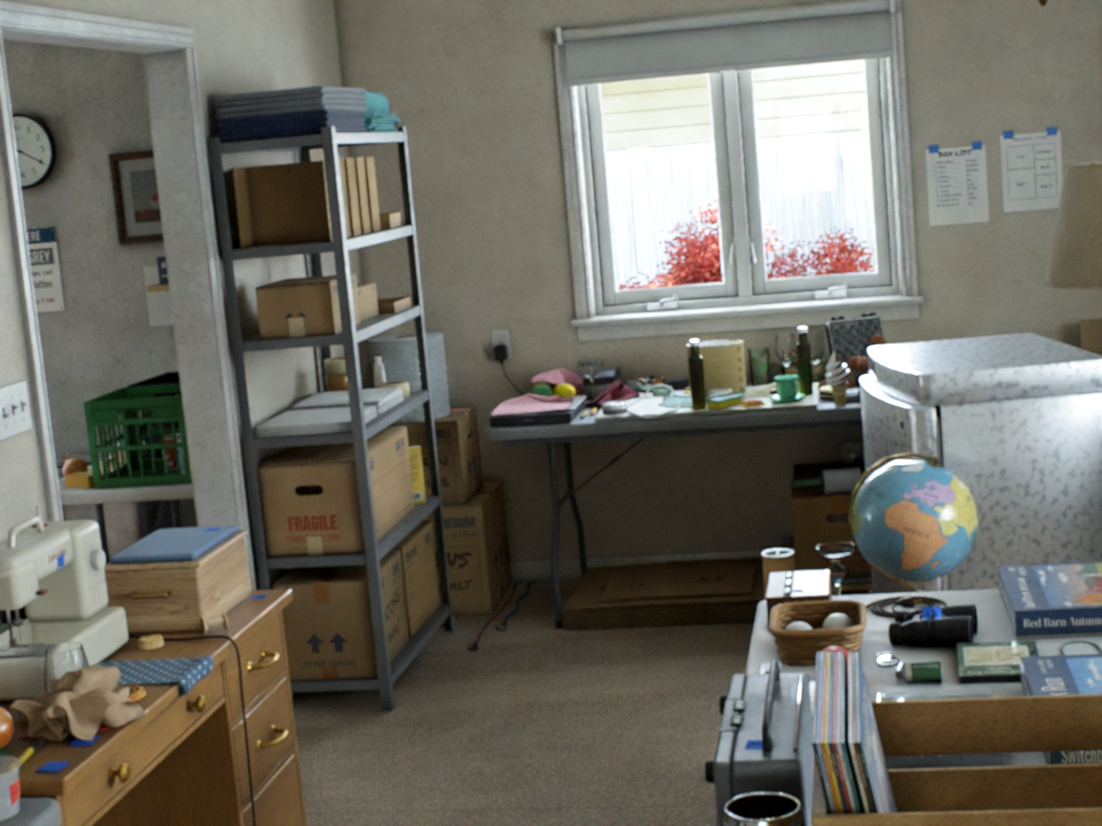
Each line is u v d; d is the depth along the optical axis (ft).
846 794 5.789
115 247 23.044
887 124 21.454
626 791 15.086
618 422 19.752
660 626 20.148
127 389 19.136
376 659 17.830
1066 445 16.092
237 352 17.546
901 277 21.426
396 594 18.824
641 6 21.436
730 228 22.065
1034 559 16.240
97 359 23.338
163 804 11.923
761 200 21.979
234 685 11.899
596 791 15.148
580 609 20.314
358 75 22.147
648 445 22.302
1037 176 20.990
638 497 22.432
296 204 17.729
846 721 6.062
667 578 21.062
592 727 16.842
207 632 11.904
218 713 11.746
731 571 21.129
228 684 11.790
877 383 17.418
